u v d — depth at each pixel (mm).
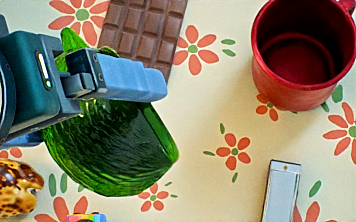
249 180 837
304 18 847
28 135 561
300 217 827
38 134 573
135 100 528
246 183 837
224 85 864
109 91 474
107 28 877
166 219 827
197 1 889
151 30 874
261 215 815
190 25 881
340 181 837
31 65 420
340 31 821
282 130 851
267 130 851
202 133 850
